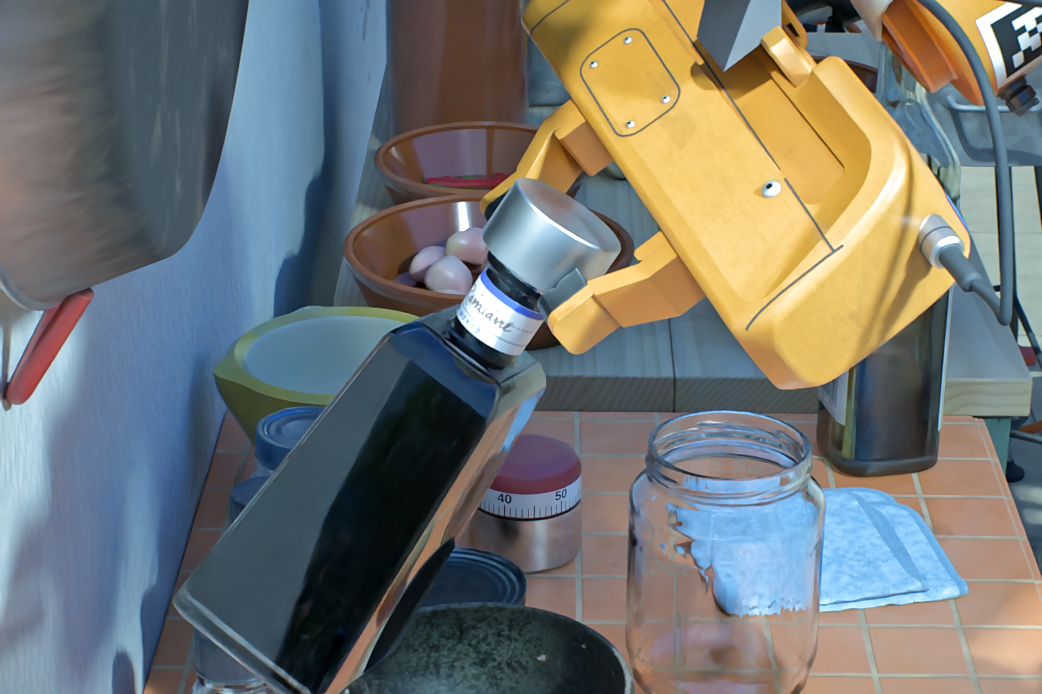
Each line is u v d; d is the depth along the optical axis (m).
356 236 1.702
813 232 0.704
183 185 0.845
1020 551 1.364
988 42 0.734
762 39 0.746
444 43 1.936
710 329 1.674
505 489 1.315
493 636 1.144
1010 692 1.228
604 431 1.502
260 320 1.712
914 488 1.434
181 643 1.267
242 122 1.601
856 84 0.716
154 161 0.772
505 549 1.330
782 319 0.695
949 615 1.298
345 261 1.664
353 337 1.458
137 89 0.727
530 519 1.322
